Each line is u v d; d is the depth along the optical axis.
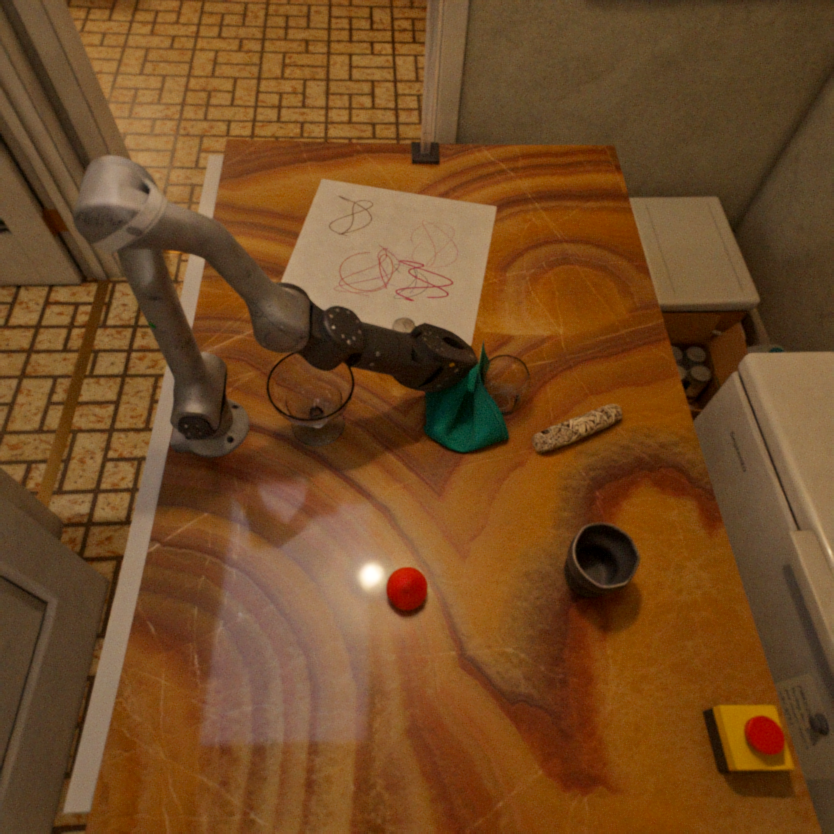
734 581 0.955
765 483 1.148
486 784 0.808
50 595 1.463
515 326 1.190
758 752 0.792
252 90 2.938
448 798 0.799
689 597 0.939
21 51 1.711
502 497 1.009
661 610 0.928
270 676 0.861
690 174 2.167
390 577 0.900
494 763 0.820
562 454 1.053
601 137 2.027
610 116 1.968
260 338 0.805
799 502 1.053
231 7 3.271
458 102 1.886
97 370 2.125
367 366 0.886
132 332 2.211
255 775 0.803
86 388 2.087
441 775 0.811
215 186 1.355
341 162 1.408
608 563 0.942
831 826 1.020
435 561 0.951
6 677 1.302
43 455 1.959
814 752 1.049
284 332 0.795
